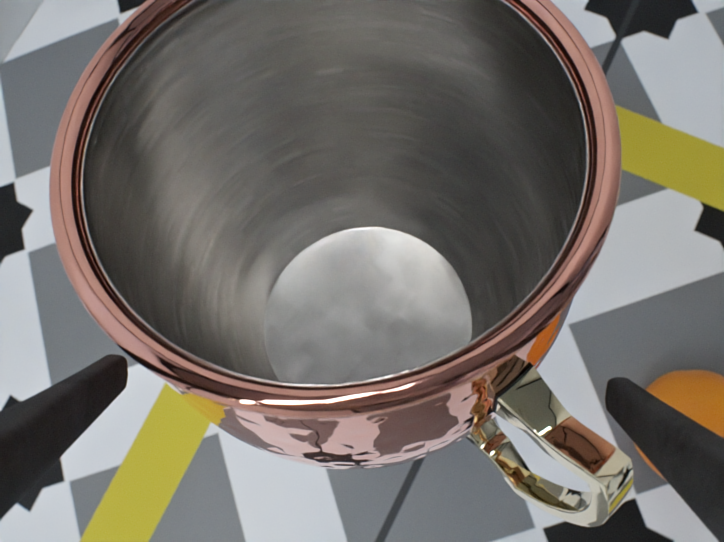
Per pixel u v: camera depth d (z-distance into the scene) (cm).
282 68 13.8
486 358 7.4
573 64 9.2
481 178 15.7
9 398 38.4
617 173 8.3
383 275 18.2
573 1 39.7
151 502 35.7
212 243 16.0
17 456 7.1
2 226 41.3
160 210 13.5
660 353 34.0
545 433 9.4
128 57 10.1
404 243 18.6
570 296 7.8
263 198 17.0
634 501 32.5
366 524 33.9
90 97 9.6
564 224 12.3
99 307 8.1
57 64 43.8
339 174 17.5
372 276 18.2
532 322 7.6
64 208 8.7
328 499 34.5
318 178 17.5
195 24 11.2
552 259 13.3
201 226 15.4
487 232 16.5
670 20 38.6
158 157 12.8
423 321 17.6
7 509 7.0
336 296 18.0
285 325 17.8
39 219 41.0
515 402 9.6
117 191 11.3
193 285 15.3
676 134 36.8
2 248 40.9
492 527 33.1
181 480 35.8
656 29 38.6
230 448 35.9
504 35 11.0
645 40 38.5
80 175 9.3
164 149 12.9
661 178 36.3
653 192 36.2
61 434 8.2
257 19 12.0
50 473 36.9
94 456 36.8
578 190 10.7
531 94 11.6
